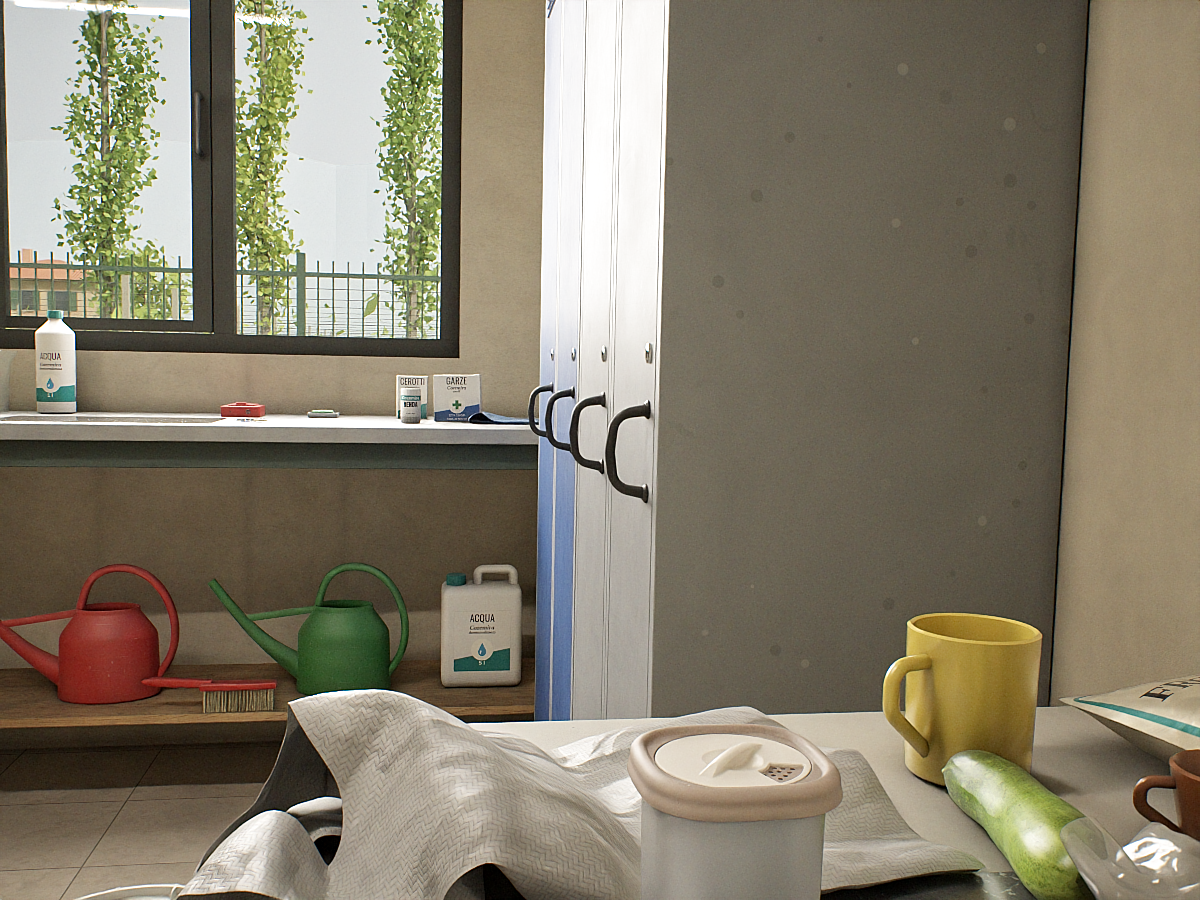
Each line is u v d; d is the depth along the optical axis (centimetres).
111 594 280.5
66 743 282.0
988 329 118.6
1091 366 116.6
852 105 114.3
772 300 114.8
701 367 114.3
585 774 69.7
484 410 290.6
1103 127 114.8
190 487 281.1
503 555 294.7
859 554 118.7
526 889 47.8
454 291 294.6
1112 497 112.8
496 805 49.7
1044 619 122.6
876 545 118.9
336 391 284.5
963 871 56.3
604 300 149.0
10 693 253.6
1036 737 79.4
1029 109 117.2
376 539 289.3
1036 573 122.0
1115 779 71.6
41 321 279.8
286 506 285.1
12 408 273.1
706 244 113.2
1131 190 110.2
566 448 179.2
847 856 55.1
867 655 119.8
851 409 117.1
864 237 115.7
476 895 51.4
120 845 226.7
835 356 116.3
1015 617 122.1
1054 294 119.4
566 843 49.8
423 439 240.3
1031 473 120.8
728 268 113.8
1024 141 117.4
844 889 55.1
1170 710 70.0
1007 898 54.5
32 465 233.2
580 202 173.1
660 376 113.7
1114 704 73.8
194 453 238.0
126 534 279.7
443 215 292.5
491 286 288.1
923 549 119.7
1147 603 107.3
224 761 274.5
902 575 119.6
